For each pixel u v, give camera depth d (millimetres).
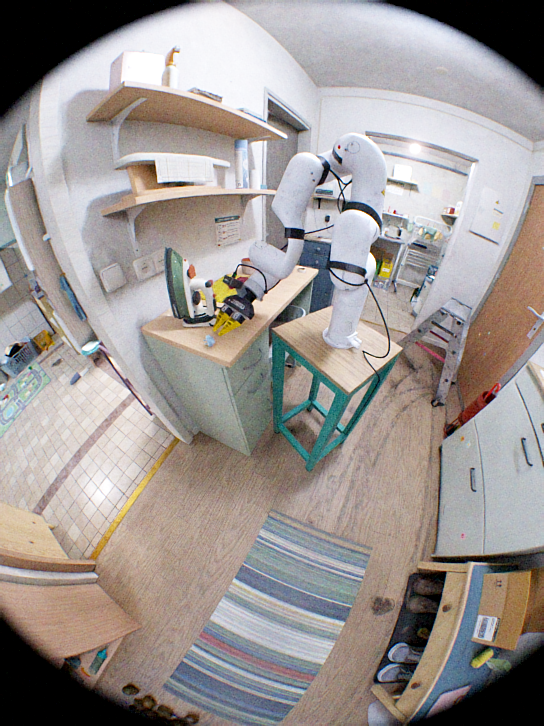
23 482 742
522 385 628
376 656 373
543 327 709
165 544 786
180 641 412
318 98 925
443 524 797
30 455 907
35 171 163
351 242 389
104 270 467
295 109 836
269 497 1038
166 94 198
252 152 787
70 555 563
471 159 850
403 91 630
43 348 1802
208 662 346
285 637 498
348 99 864
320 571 754
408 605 552
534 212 672
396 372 1792
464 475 836
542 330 717
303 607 618
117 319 583
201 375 702
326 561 791
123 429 1245
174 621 491
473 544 527
